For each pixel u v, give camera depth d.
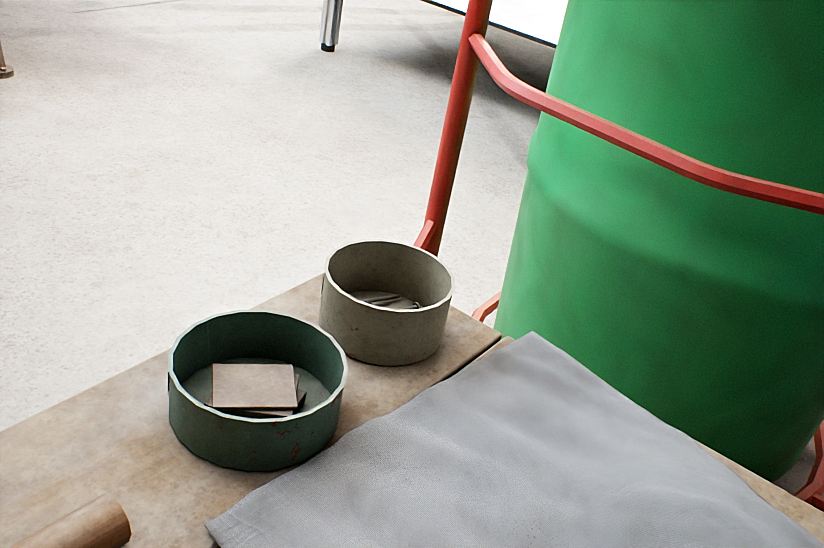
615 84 0.858
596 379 0.595
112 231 1.445
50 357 1.150
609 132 0.809
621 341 0.946
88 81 1.979
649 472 0.500
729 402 0.941
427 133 2.062
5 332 1.178
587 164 0.912
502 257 1.600
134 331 1.227
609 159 0.883
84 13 2.388
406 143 1.987
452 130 1.071
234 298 1.339
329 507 0.455
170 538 0.428
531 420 0.542
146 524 0.433
